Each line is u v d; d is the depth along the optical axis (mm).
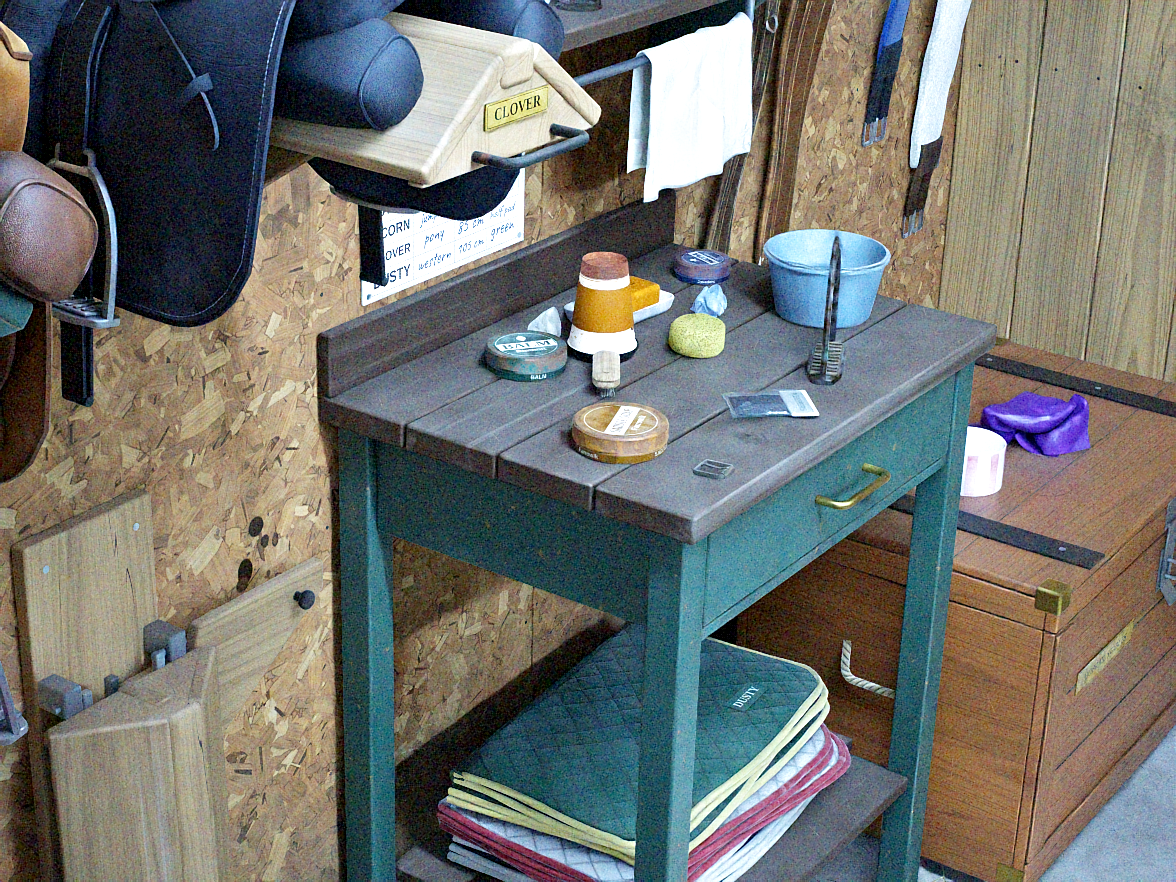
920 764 2908
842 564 2993
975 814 2995
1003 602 2859
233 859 2508
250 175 1620
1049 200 3572
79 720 2126
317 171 2040
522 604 2889
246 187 1625
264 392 2342
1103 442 3260
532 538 2333
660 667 2267
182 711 2141
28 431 1484
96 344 2114
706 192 3010
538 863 2577
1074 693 2959
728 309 2706
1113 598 2994
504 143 1666
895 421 2554
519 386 2458
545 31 1736
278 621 2382
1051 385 3462
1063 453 3213
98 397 2135
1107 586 2962
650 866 2368
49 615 2124
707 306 2673
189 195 1660
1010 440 3229
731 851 2674
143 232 1698
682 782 2329
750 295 2755
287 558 2448
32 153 1738
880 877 2998
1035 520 3006
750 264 2864
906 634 2843
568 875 2559
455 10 1740
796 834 2782
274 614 2372
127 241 1711
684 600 2225
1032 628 2847
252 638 2351
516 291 2652
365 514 2453
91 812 2137
